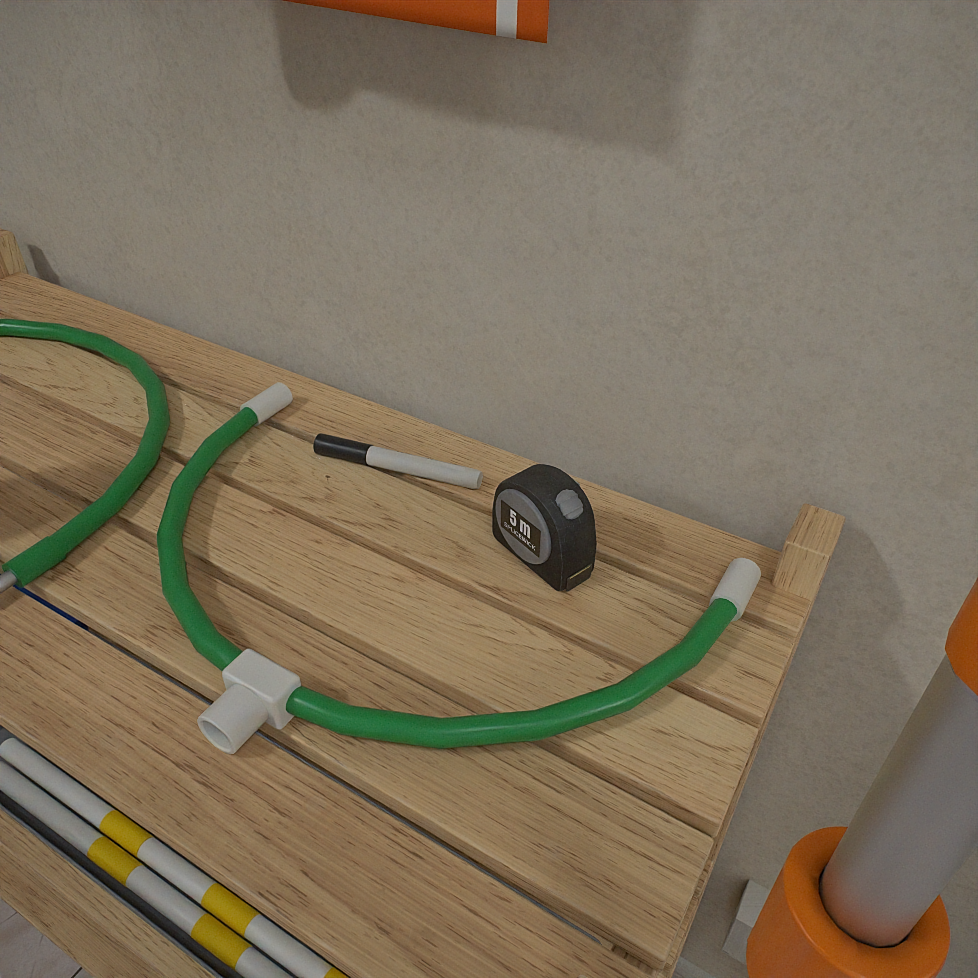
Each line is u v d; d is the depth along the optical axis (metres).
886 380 0.493
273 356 0.790
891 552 0.555
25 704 0.463
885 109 0.417
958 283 0.444
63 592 0.529
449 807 0.417
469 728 0.430
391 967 0.360
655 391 0.583
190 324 0.832
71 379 0.725
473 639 0.502
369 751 0.442
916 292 0.457
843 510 0.556
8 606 0.519
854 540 0.565
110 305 0.833
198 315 0.816
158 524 0.580
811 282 0.484
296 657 0.490
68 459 0.636
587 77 0.487
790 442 0.549
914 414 0.495
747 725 0.457
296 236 0.685
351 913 0.377
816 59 0.421
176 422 0.676
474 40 0.511
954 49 0.390
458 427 0.709
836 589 0.595
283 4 0.569
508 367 0.642
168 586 0.506
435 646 0.498
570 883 0.389
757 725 0.468
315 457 0.642
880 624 0.592
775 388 0.533
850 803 0.711
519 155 0.537
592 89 0.489
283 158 0.645
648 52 0.461
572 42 0.480
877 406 0.504
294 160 0.641
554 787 0.427
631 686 0.452
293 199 0.664
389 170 0.598
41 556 0.531
